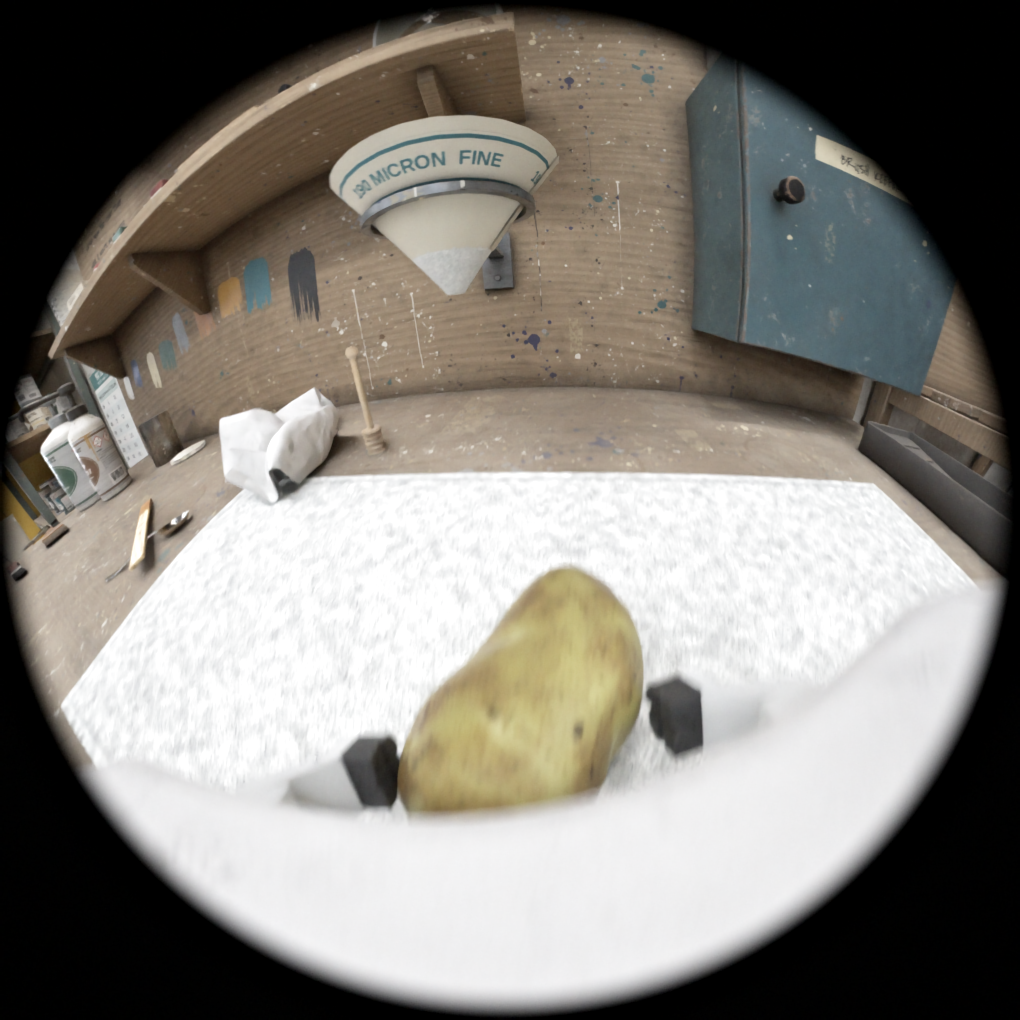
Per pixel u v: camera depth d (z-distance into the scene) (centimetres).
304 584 16.1
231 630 13.1
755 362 37.2
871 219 11.3
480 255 16.2
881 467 22.4
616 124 20.0
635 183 25.3
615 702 6.7
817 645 9.8
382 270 36.1
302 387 48.2
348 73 9.3
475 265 16.8
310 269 35.3
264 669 11.5
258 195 23.6
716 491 20.5
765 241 17.9
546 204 29.2
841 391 35.0
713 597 13.4
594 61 13.9
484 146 9.0
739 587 13.6
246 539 20.0
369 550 18.3
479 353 43.3
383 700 10.8
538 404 38.8
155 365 44.0
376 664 12.1
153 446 42.5
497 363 44.0
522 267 35.2
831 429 32.2
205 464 38.2
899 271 13.0
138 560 16.2
